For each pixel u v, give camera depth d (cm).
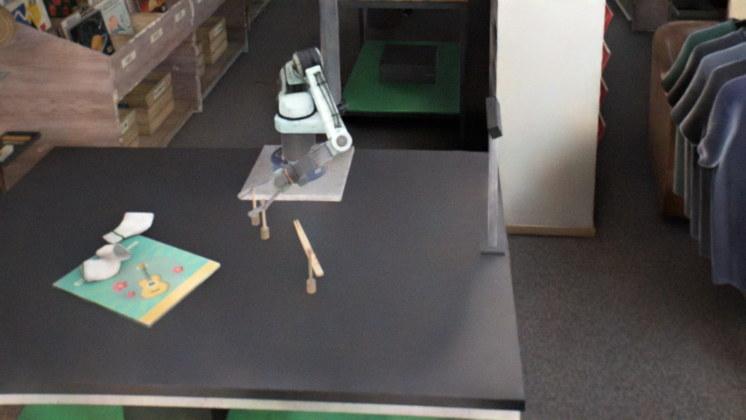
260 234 196.0
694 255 329.6
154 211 207.6
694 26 392.5
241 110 476.4
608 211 362.1
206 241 193.8
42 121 366.5
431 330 161.7
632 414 250.5
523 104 326.9
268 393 147.9
